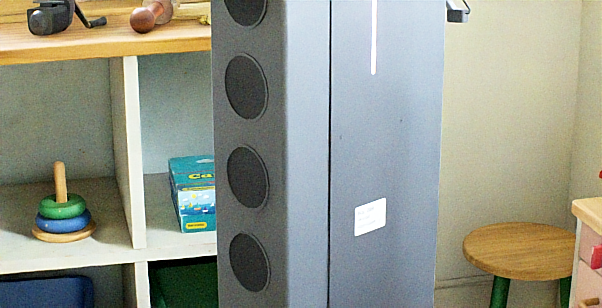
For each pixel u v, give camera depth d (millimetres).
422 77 1157
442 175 2262
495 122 2254
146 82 2018
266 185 1078
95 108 2009
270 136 1057
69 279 2012
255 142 1077
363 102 1100
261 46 1037
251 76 1059
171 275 2066
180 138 2068
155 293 1951
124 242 1746
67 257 1691
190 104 2052
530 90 2251
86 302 1912
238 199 1120
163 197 1947
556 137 2302
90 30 1673
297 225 1080
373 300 1188
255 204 1099
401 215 1185
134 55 1606
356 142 1107
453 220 2302
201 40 1622
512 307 2393
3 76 1947
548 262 2003
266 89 1044
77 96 1993
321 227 1105
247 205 1110
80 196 1787
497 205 2318
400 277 1210
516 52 2215
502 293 2038
